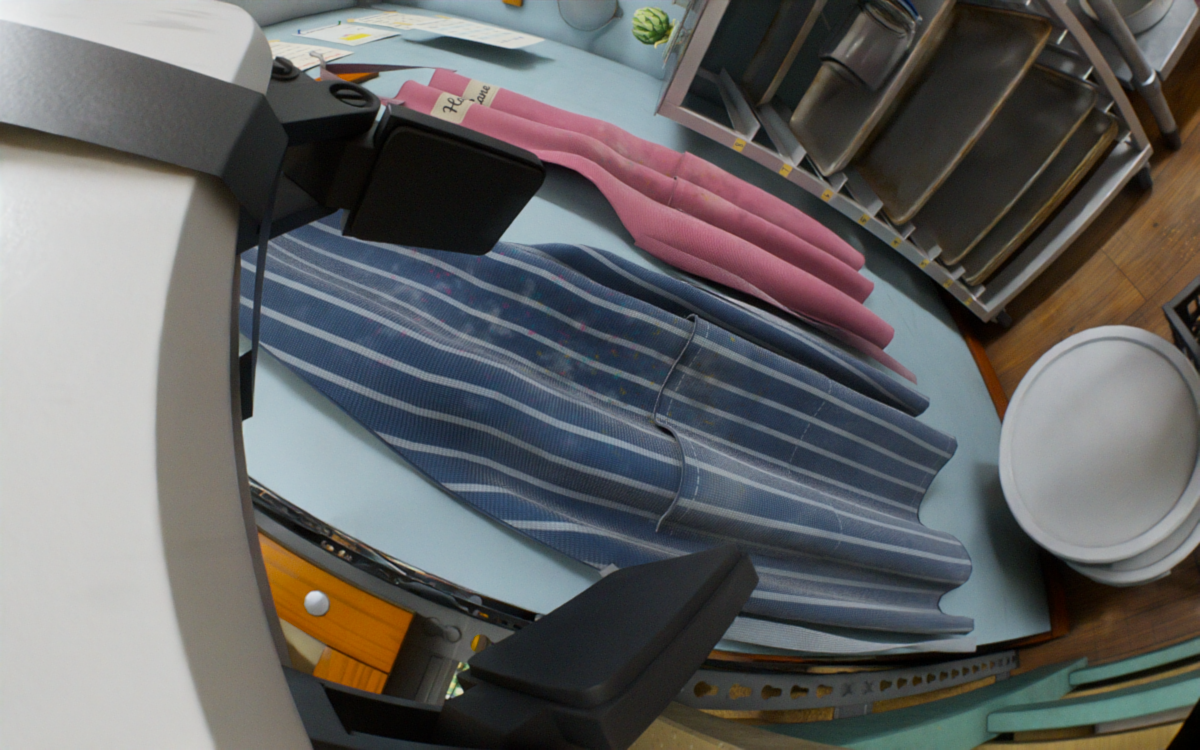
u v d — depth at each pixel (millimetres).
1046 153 320
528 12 990
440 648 210
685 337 258
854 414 258
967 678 218
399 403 196
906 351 463
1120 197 261
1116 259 277
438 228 86
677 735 81
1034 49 233
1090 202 292
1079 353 185
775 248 422
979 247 519
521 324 267
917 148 513
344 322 195
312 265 242
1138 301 225
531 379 222
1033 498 192
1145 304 210
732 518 193
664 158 462
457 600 571
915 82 527
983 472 347
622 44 999
